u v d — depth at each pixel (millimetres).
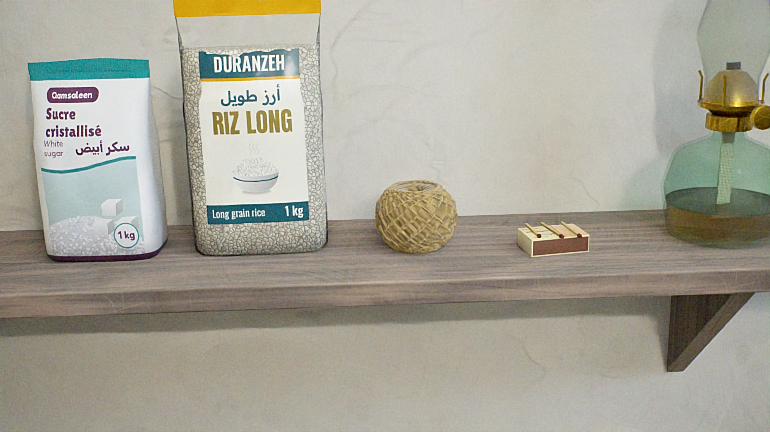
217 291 741
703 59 894
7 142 894
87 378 964
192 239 868
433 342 965
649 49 890
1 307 739
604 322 965
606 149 915
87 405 972
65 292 739
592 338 970
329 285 743
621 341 972
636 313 964
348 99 893
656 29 885
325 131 901
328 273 765
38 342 951
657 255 789
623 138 912
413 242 795
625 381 985
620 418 996
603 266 765
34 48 871
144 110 789
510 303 956
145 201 798
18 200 910
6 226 917
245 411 980
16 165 901
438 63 887
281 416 983
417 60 885
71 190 788
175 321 950
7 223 916
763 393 994
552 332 966
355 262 791
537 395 986
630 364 979
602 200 929
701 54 892
